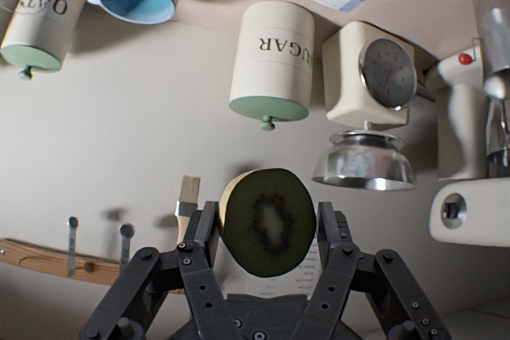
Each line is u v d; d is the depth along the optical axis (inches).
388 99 19.76
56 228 18.84
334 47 21.42
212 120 23.10
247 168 23.65
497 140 17.33
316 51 25.18
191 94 22.75
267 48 18.45
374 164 17.82
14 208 17.86
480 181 19.79
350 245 5.61
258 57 18.53
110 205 20.29
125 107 21.14
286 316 4.41
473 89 22.18
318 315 4.13
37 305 17.65
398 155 18.36
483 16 13.00
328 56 22.16
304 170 25.14
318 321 3.95
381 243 27.12
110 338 3.94
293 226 6.94
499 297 34.38
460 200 21.10
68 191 19.38
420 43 20.67
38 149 18.83
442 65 21.50
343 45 20.35
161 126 21.88
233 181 6.62
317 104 26.05
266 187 6.65
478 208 19.34
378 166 17.75
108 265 19.32
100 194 20.12
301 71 18.85
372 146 18.56
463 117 22.18
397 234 27.83
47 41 14.97
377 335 24.70
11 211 17.76
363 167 17.89
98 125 20.43
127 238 19.19
